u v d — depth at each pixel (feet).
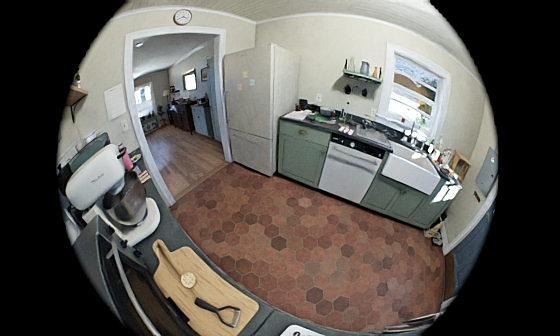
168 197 4.548
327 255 3.596
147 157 3.372
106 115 1.512
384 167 3.597
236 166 7.362
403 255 2.903
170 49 5.476
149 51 3.970
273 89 4.383
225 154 7.474
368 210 4.985
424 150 3.678
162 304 0.387
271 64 3.717
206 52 7.372
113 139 1.993
